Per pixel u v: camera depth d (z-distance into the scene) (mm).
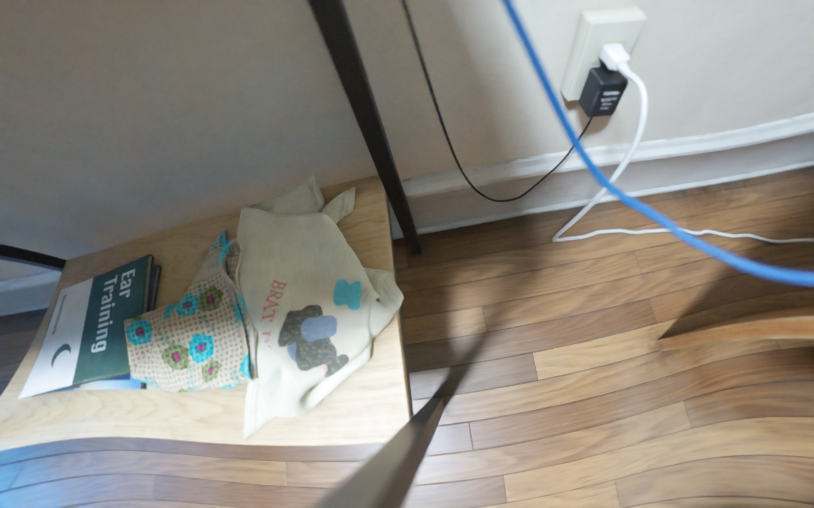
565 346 568
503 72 348
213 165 428
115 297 427
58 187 392
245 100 336
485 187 570
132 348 370
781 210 572
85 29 225
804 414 439
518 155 507
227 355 363
